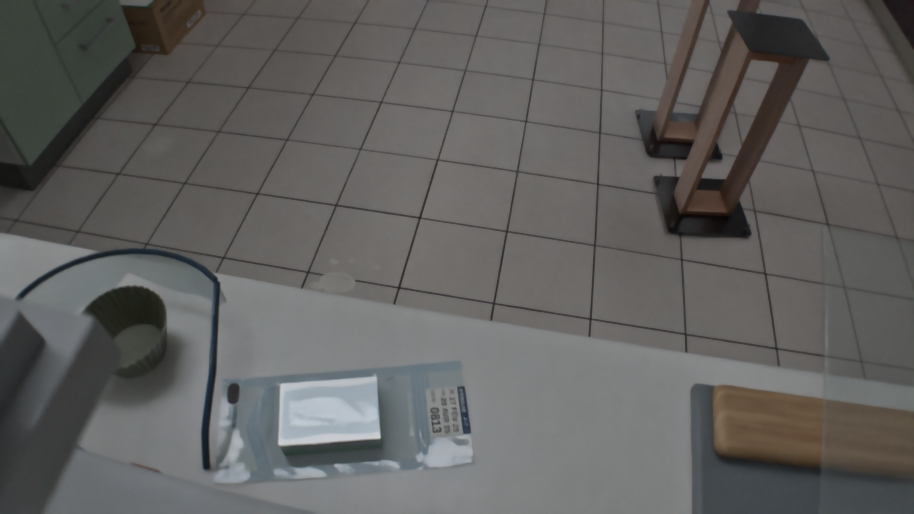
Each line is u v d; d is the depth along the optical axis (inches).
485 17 94.40
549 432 15.29
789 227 68.30
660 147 75.04
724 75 55.90
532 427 15.36
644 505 14.13
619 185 71.45
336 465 14.54
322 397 14.87
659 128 75.23
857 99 85.84
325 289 60.95
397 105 79.54
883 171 75.58
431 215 67.56
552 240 65.83
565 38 91.30
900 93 87.96
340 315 17.28
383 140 75.11
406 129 76.52
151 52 86.86
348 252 64.01
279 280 61.50
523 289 61.70
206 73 83.76
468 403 15.73
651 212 68.91
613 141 76.38
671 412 15.68
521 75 84.60
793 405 14.71
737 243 66.45
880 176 74.90
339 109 78.78
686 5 100.45
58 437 3.29
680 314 60.30
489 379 16.18
